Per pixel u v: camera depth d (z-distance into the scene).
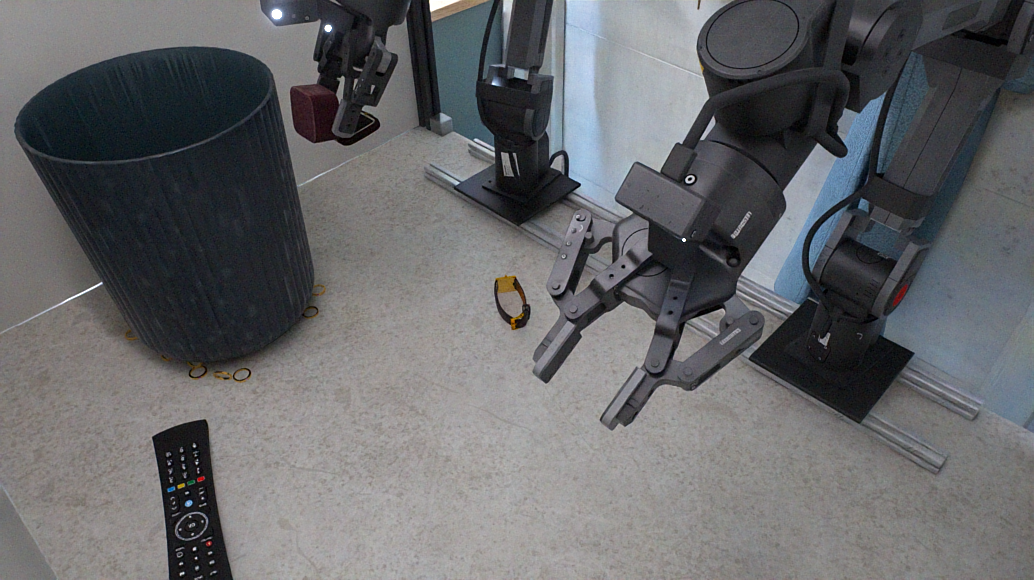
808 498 0.775
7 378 0.918
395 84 1.259
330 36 0.776
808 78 0.387
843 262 0.786
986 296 1.185
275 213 0.830
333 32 0.766
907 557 0.726
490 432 0.844
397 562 0.732
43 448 0.840
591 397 0.878
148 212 0.732
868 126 1.029
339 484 0.798
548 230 1.080
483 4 1.510
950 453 0.812
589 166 1.732
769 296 0.974
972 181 1.117
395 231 1.117
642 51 1.457
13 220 0.923
